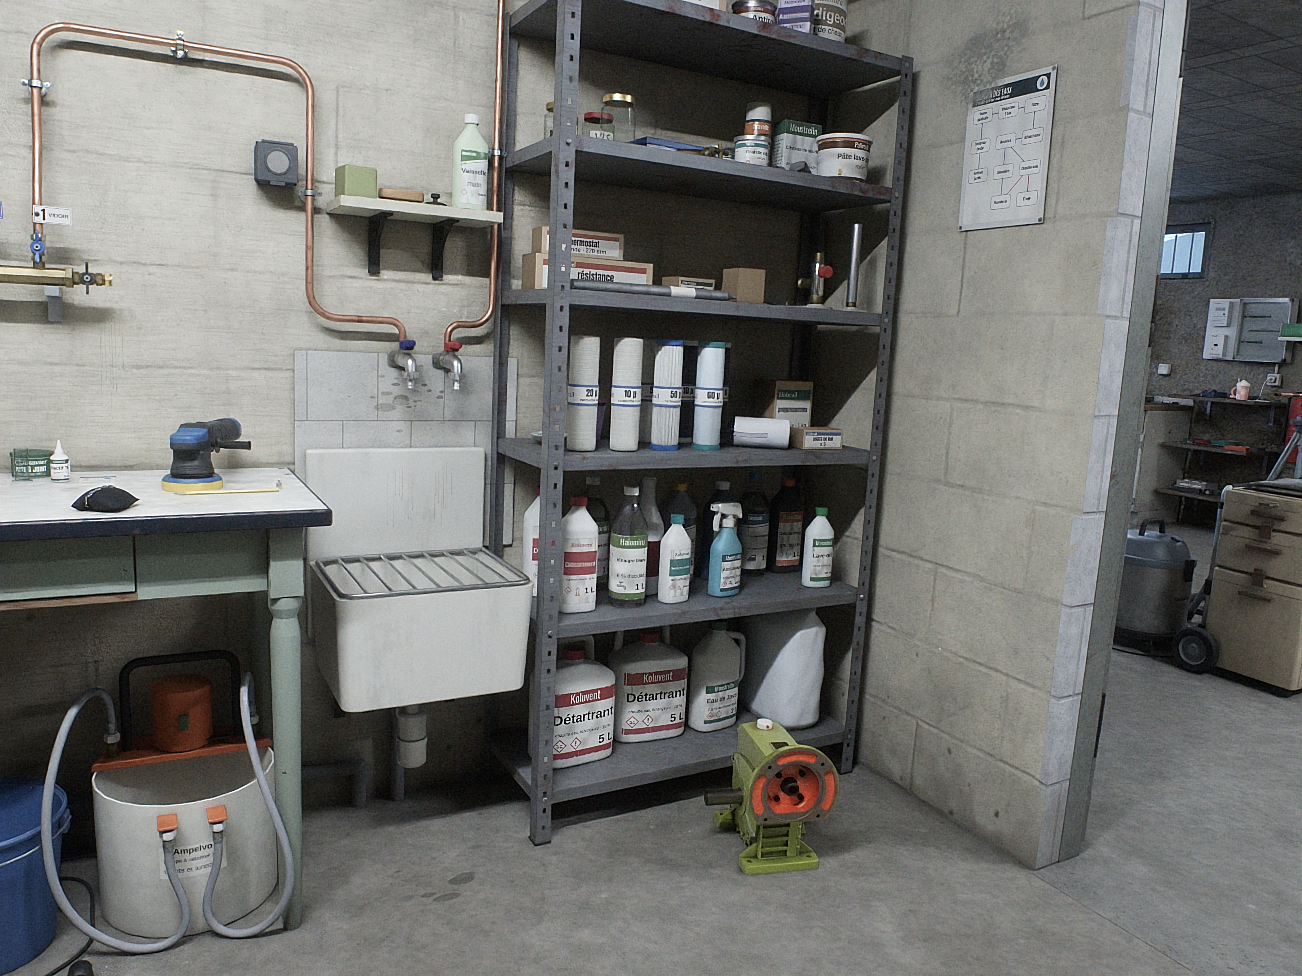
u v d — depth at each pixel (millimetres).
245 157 1859
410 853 1980
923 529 2297
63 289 1746
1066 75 1899
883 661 2433
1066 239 1915
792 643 2380
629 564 2110
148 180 1785
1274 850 2152
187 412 1884
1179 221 6675
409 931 1719
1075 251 1898
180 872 1639
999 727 2107
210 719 1829
